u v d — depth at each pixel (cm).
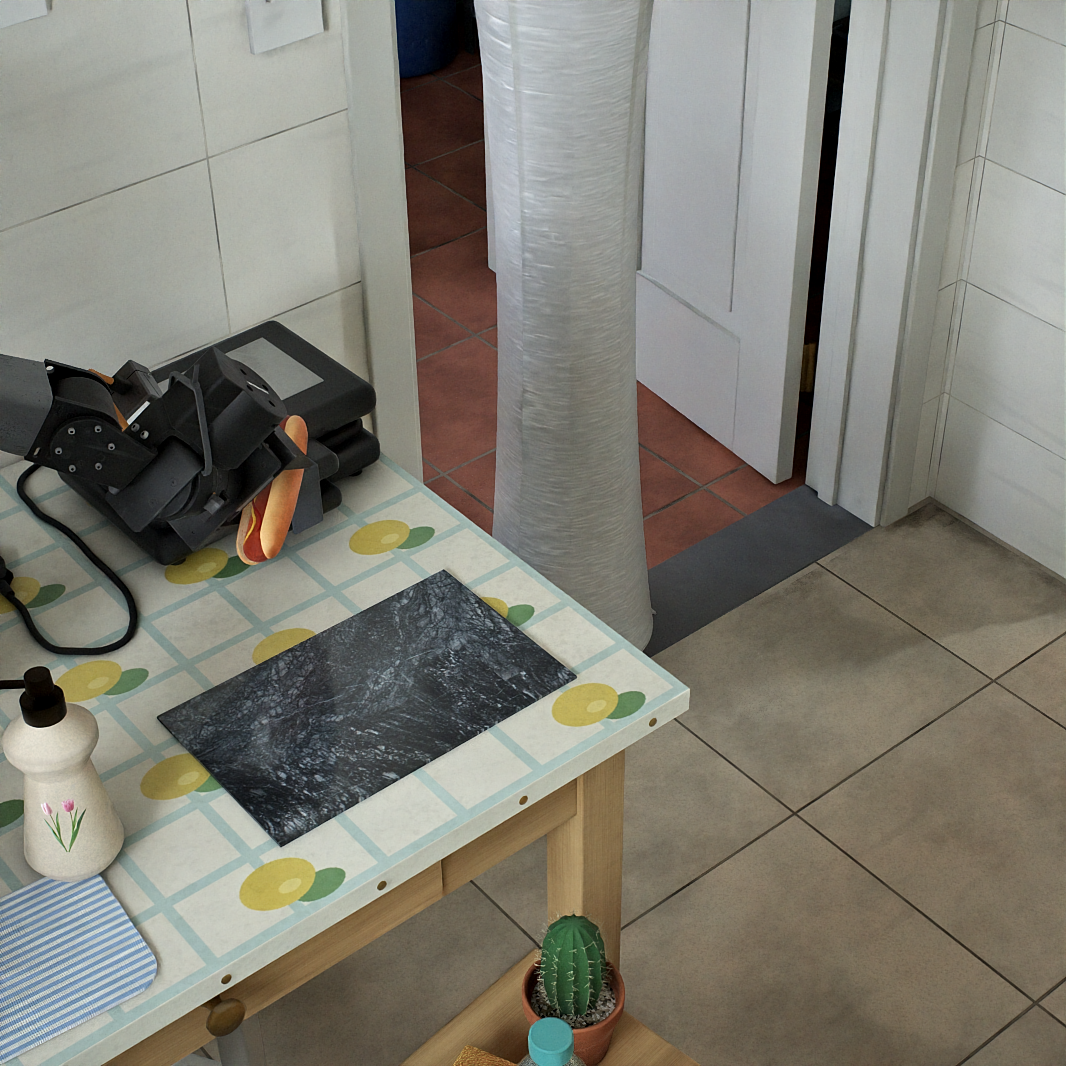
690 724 264.1
